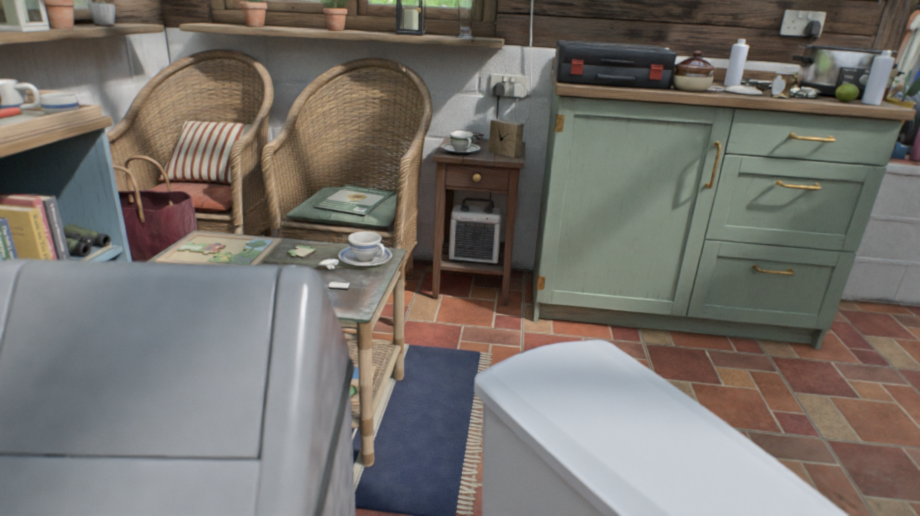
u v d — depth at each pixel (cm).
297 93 246.0
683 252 203.8
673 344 213.0
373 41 233.8
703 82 179.9
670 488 62.5
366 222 202.2
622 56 182.1
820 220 193.5
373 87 233.3
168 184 188.6
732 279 205.7
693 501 60.6
